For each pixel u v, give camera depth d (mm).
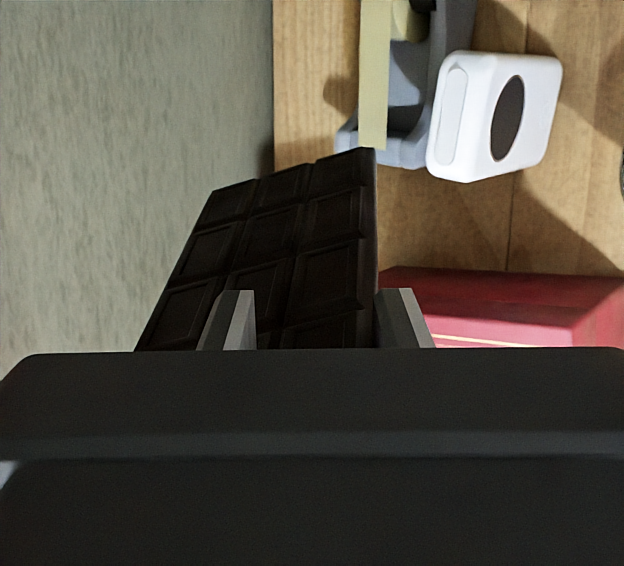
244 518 86
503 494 89
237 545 82
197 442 96
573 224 451
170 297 237
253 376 109
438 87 361
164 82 482
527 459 95
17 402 104
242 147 552
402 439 96
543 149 439
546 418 99
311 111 539
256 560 80
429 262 510
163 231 500
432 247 507
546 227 460
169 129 491
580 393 104
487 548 82
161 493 90
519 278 456
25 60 402
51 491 91
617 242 439
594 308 379
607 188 436
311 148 546
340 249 227
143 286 493
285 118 553
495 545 82
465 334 360
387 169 514
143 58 465
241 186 309
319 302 203
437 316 367
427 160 373
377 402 102
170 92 487
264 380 108
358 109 476
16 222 411
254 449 96
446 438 96
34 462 96
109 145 453
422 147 443
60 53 418
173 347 208
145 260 491
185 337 209
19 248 415
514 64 369
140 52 463
